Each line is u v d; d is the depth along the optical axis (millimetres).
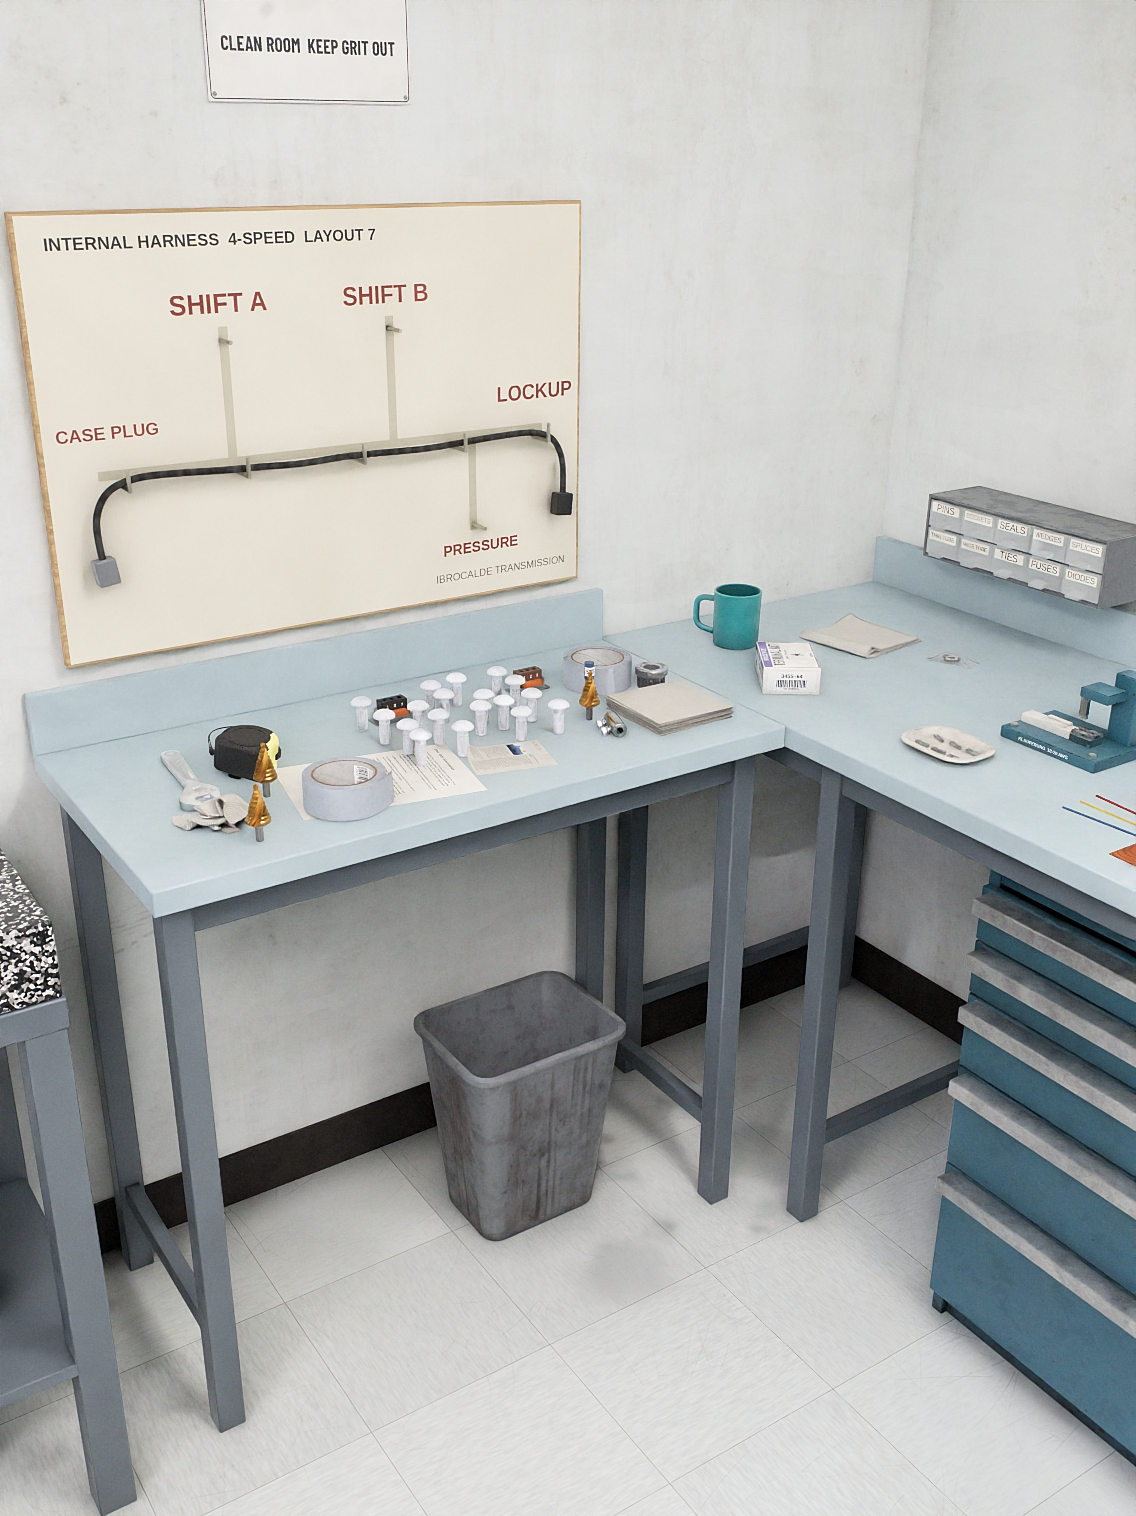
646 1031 3022
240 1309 2349
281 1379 2219
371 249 2122
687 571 2682
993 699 2343
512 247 2245
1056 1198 2063
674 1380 2225
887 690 2376
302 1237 2503
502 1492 2040
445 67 2117
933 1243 2504
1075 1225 2044
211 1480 2053
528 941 2767
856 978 3278
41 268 1886
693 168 2404
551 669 2452
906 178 2661
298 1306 2357
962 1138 2197
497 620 2459
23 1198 2182
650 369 2489
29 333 1904
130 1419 2148
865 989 3240
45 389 1937
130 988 2330
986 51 2491
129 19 1868
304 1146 2624
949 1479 2066
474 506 2360
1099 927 1921
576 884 2737
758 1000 3187
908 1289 2404
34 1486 2041
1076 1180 2024
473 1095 2343
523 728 2154
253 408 2103
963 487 2733
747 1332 2315
